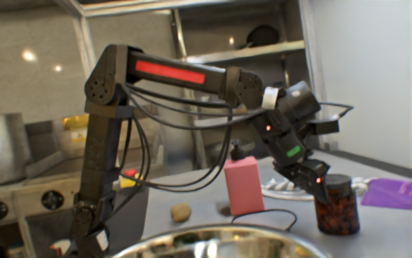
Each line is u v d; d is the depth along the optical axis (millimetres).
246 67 2369
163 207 867
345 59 1062
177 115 2347
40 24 2182
